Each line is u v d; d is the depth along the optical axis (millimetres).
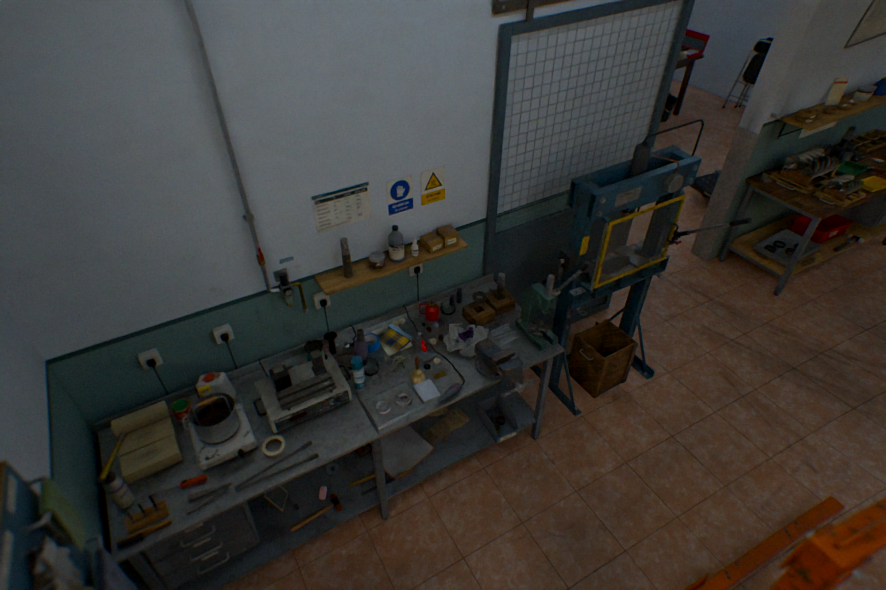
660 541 3168
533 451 3597
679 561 3088
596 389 3850
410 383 2882
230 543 2644
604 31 2992
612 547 3142
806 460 3560
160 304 2611
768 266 4700
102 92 2029
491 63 2752
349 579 3021
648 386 3998
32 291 2305
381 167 2773
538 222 3538
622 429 3724
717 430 3720
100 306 2477
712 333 4396
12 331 2253
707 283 4853
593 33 2963
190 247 2521
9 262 2205
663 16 3097
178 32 2036
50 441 2197
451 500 3349
